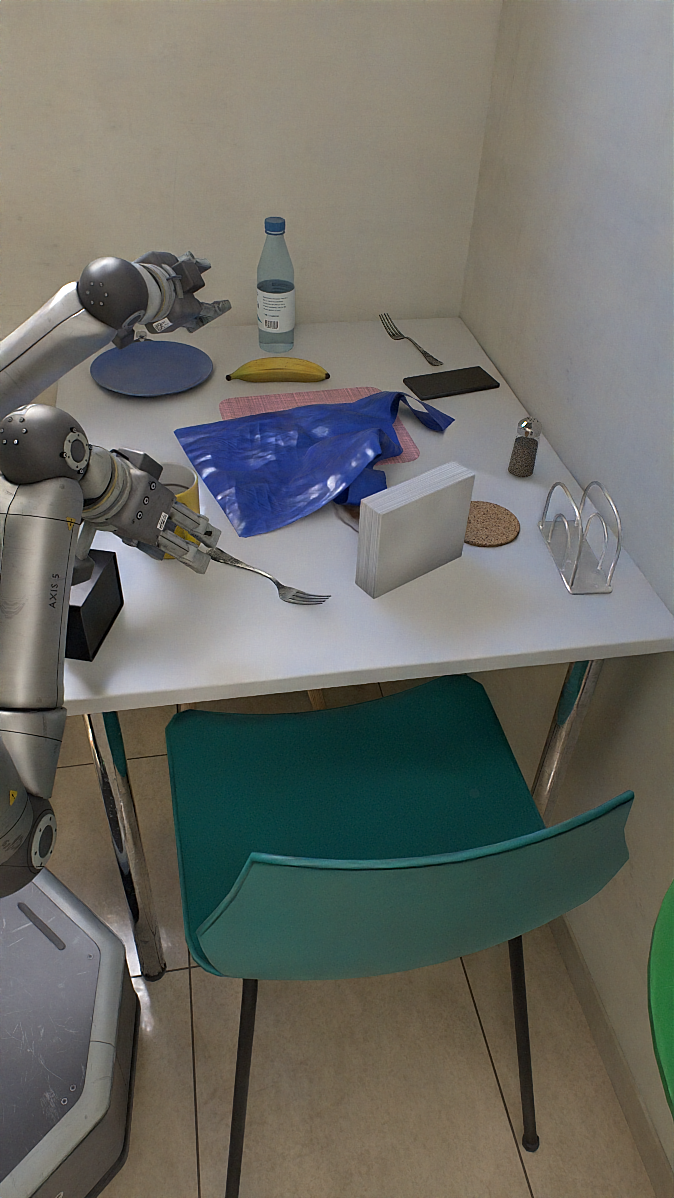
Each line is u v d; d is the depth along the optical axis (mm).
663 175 966
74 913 1199
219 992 1379
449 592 1027
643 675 1100
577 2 1128
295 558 1067
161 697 895
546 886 792
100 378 1381
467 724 1209
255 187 1467
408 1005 1375
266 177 1460
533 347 1348
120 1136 1117
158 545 830
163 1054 1307
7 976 1130
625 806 721
